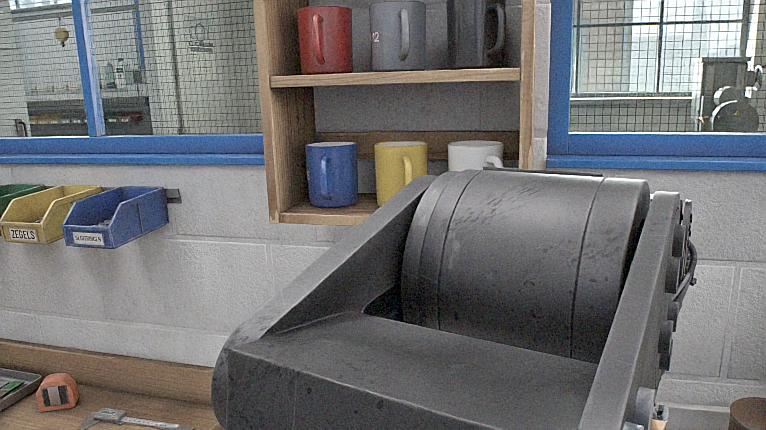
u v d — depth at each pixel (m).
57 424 1.082
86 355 1.204
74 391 1.142
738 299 0.856
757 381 0.877
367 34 0.911
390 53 0.778
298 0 0.878
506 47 0.860
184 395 1.155
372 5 0.779
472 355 0.120
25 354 1.257
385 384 0.101
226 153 1.069
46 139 1.175
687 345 0.893
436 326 0.168
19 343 1.260
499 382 0.105
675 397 0.917
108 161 1.088
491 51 0.735
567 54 0.871
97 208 1.034
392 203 0.177
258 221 1.045
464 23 0.744
